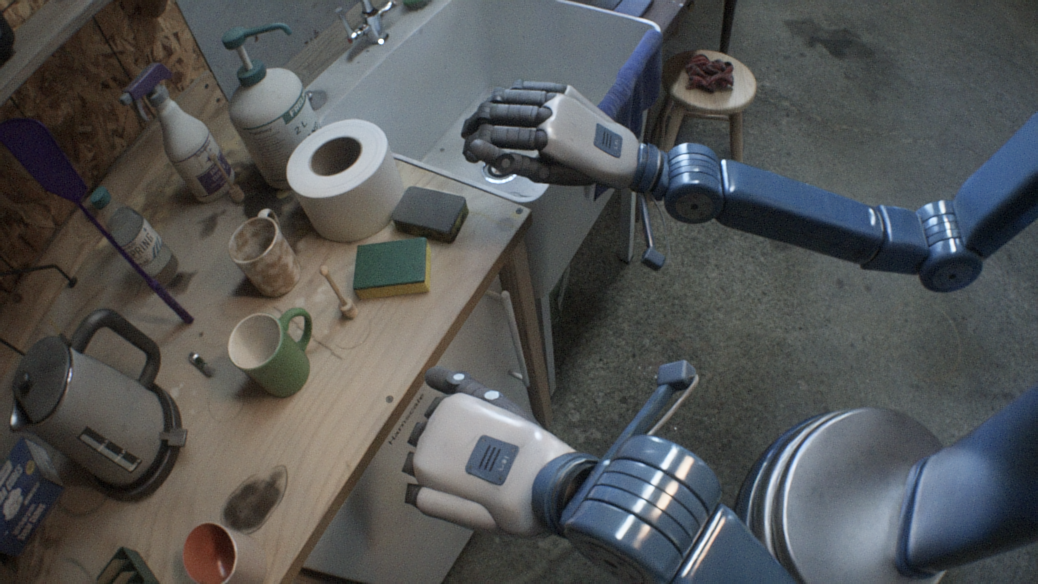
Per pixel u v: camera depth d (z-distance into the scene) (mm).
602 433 1597
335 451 700
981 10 2598
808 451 1228
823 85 2244
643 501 337
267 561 630
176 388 765
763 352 1665
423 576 1226
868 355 1615
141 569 599
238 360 692
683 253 1869
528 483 430
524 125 676
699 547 350
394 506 932
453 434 487
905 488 1139
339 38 1246
